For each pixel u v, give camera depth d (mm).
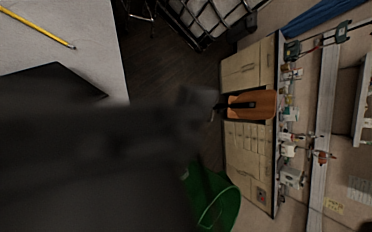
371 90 891
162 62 1143
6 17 181
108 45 267
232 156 1735
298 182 1183
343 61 1052
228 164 1845
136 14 963
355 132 951
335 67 1067
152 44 1066
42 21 204
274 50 1056
